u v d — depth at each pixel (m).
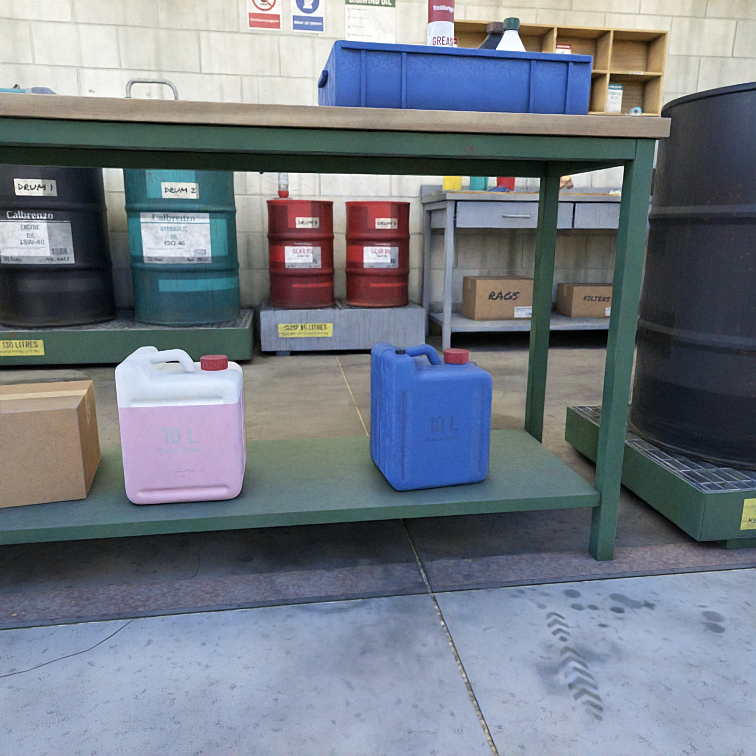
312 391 2.796
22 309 3.207
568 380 3.037
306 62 3.750
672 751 0.891
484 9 3.835
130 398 1.225
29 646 1.100
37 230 3.121
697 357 1.554
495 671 1.044
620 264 1.256
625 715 0.954
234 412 1.264
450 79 1.168
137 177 3.182
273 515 1.254
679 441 1.621
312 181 3.909
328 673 1.036
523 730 0.923
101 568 1.347
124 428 1.237
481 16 3.841
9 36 3.494
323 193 3.935
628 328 1.274
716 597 1.261
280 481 1.409
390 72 1.146
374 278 3.625
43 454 1.269
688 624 1.174
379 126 1.102
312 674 1.033
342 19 3.727
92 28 3.545
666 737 0.915
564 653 1.090
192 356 3.252
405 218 3.635
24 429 1.248
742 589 1.290
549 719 0.944
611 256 4.321
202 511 1.259
